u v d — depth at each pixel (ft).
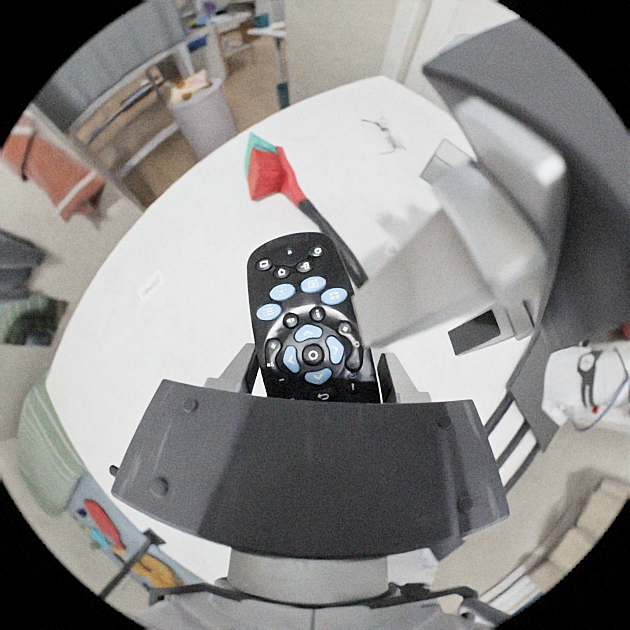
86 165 1.185
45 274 1.536
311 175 1.302
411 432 0.242
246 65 4.728
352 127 1.368
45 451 1.195
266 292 0.430
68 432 1.024
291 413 0.261
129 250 1.220
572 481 1.104
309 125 1.359
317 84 2.428
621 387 0.415
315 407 0.271
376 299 0.185
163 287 1.201
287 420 0.253
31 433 1.139
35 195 0.815
